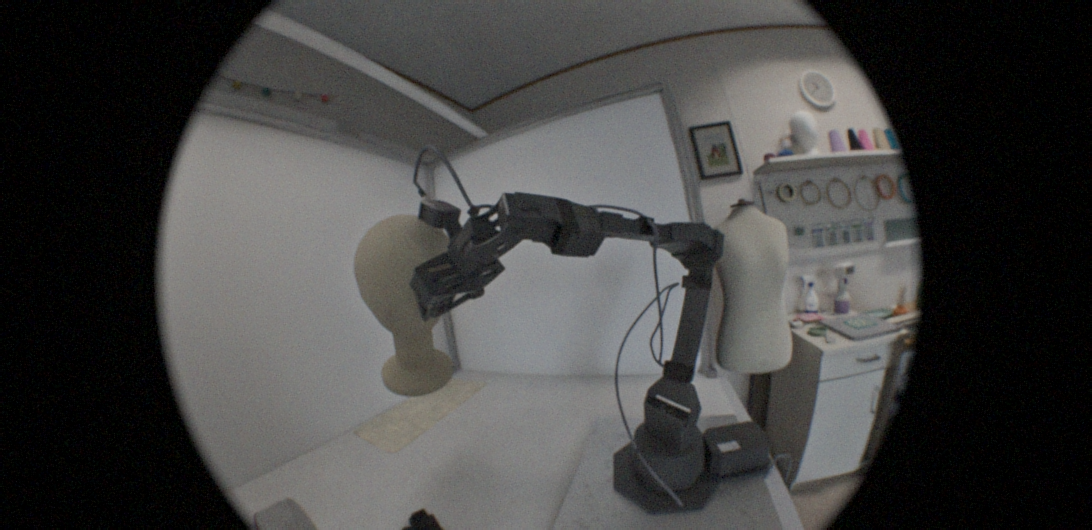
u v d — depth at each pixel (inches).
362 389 28.03
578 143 33.28
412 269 12.78
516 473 18.14
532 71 61.05
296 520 10.25
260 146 18.11
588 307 34.91
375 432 24.65
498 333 41.06
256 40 18.85
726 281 35.88
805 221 41.40
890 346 20.43
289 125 20.27
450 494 15.94
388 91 45.95
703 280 15.31
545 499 15.04
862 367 23.16
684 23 42.57
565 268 35.72
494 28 42.30
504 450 21.38
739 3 32.31
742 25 39.31
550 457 19.73
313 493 13.89
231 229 15.96
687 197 28.61
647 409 15.87
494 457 20.44
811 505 23.04
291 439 18.33
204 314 13.04
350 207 29.57
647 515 11.58
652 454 13.54
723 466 12.54
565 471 17.73
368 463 19.14
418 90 24.19
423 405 31.51
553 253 11.28
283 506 10.89
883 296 32.92
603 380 33.29
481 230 11.21
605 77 57.47
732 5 33.51
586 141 32.82
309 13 22.68
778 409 40.12
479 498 15.54
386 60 42.68
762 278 31.70
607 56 56.04
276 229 20.54
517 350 39.95
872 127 29.30
